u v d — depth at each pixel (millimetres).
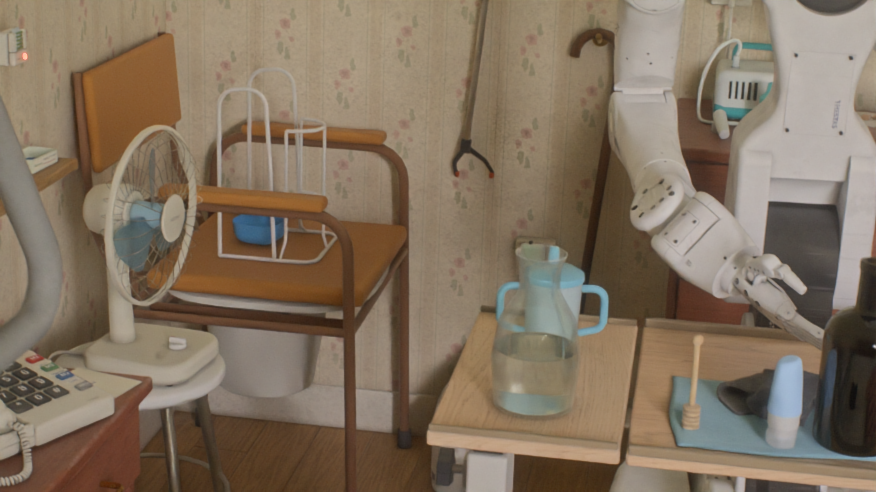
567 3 3188
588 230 3277
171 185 2807
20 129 2657
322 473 3309
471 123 3259
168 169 3437
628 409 1870
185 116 3396
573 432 1727
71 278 2936
